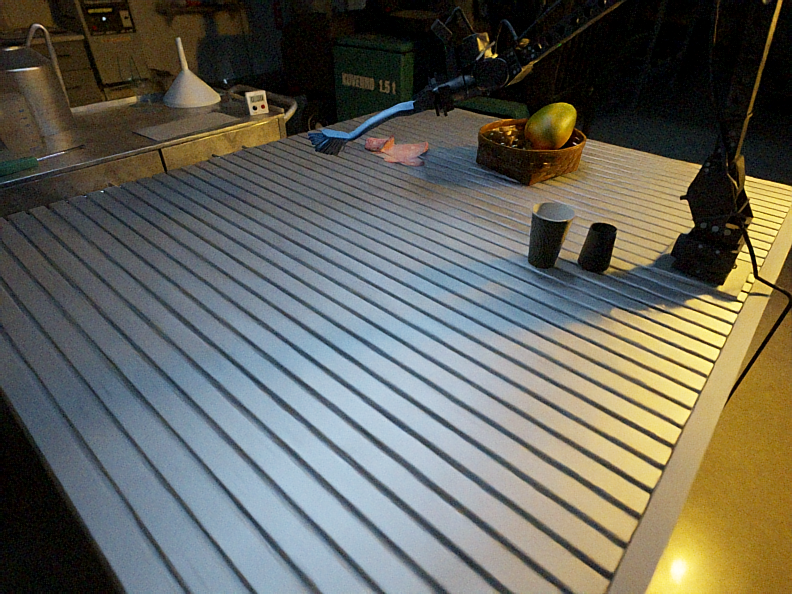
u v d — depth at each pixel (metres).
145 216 1.045
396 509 0.508
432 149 1.439
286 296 0.815
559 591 0.457
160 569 0.457
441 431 0.592
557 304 0.811
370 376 0.666
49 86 1.372
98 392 0.633
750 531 1.377
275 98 1.805
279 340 0.723
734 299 0.825
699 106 5.254
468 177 1.261
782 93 5.054
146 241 0.981
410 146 1.422
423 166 1.320
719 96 5.640
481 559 0.468
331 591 0.443
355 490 0.525
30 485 1.453
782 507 1.439
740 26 7.856
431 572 0.458
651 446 0.580
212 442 0.573
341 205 1.109
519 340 0.733
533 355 0.707
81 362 0.678
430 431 0.591
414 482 0.534
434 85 1.050
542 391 0.649
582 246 0.973
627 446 0.581
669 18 6.394
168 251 0.928
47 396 0.642
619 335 0.748
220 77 4.811
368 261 0.912
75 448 0.563
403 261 0.914
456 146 1.460
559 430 0.596
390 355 0.702
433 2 6.853
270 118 1.617
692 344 0.733
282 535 0.484
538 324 0.766
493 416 0.612
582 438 0.587
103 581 1.238
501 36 3.016
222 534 0.484
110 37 3.623
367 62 3.125
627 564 0.470
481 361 0.694
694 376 0.678
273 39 5.088
